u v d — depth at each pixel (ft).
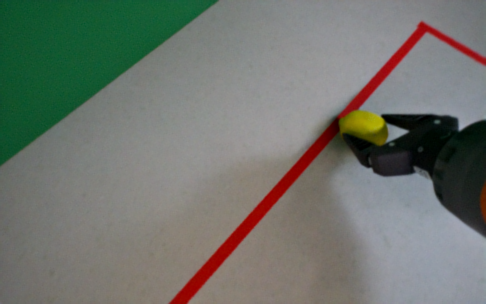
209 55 1.692
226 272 1.236
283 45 1.713
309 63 1.659
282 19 1.793
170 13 1.625
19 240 1.300
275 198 1.356
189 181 1.396
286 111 1.538
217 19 1.801
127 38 1.514
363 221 1.310
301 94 1.578
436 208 1.328
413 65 1.642
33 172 1.425
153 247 1.280
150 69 1.659
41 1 1.100
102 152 1.462
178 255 1.265
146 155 1.452
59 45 1.264
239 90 1.594
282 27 1.767
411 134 1.041
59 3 1.153
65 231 1.312
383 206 1.335
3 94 1.220
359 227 1.300
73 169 1.428
